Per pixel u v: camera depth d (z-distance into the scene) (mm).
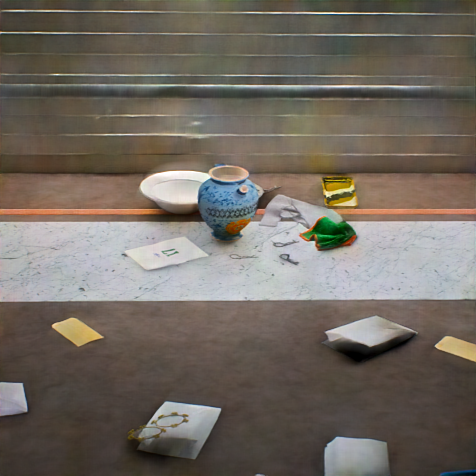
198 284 3661
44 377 3244
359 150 4281
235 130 4219
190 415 3079
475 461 2989
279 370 3297
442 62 4113
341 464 2916
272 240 3901
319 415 3131
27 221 3977
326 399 3190
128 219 4004
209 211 3798
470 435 3075
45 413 3112
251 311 3545
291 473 2934
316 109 4183
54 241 3863
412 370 3311
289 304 3582
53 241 3863
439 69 4126
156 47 4031
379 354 3373
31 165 4254
